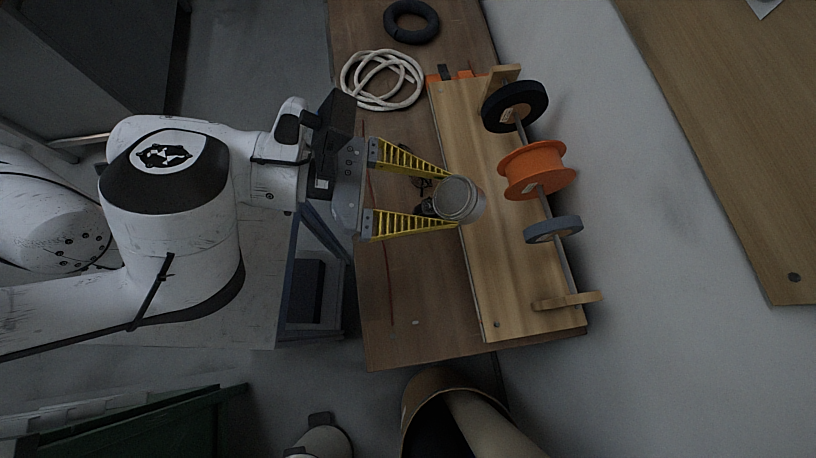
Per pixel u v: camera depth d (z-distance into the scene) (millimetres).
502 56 856
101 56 1310
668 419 468
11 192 347
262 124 1805
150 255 248
